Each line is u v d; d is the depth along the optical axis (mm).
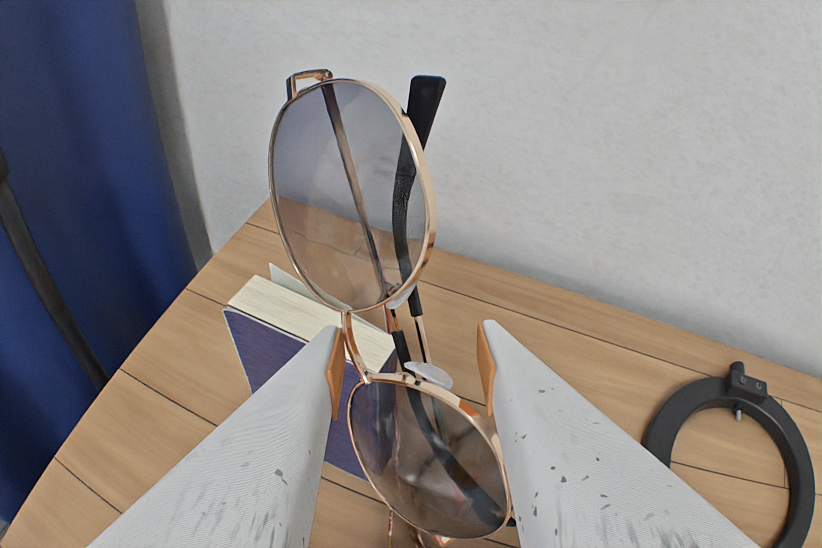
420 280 590
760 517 367
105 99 498
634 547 54
